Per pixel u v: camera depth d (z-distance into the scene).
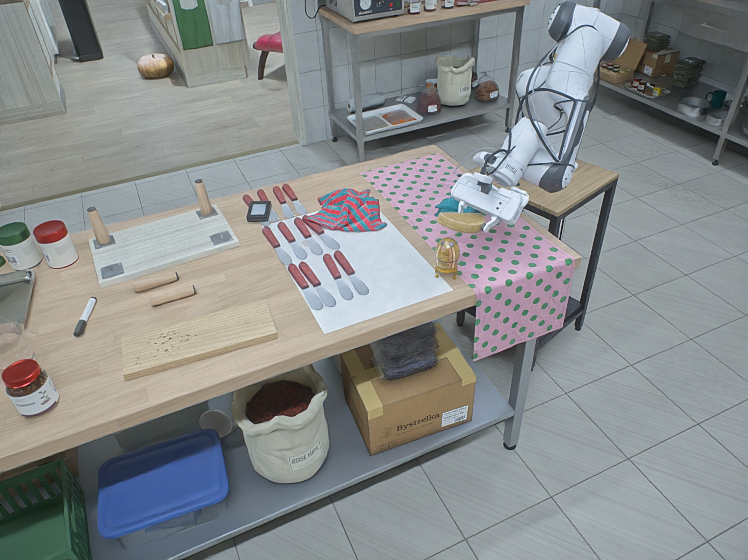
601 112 4.419
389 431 1.787
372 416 1.715
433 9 3.473
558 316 1.645
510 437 2.037
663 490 1.939
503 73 4.574
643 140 4.013
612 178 2.075
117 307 1.465
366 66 4.057
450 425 1.889
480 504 1.927
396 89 4.254
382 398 1.729
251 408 1.690
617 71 4.320
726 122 3.527
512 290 1.496
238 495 1.740
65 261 1.603
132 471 1.668
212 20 4.970
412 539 1.842
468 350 2.490
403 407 1.745
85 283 1.550
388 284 1.492
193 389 1.237
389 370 1.759
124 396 1.229
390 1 3.335
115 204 3.616
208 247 1.628
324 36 3.751
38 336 1.391
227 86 5.222
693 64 4.047
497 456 2.070
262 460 1.681
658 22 4.447
